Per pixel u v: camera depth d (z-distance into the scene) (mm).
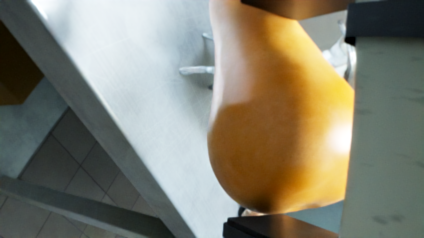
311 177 112
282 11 112
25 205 1157
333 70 116
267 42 116
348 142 109
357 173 63
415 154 50
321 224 1422
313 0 96
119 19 200
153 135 266
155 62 243
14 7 152
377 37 52
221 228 416
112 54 206
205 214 373
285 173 112
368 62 56
